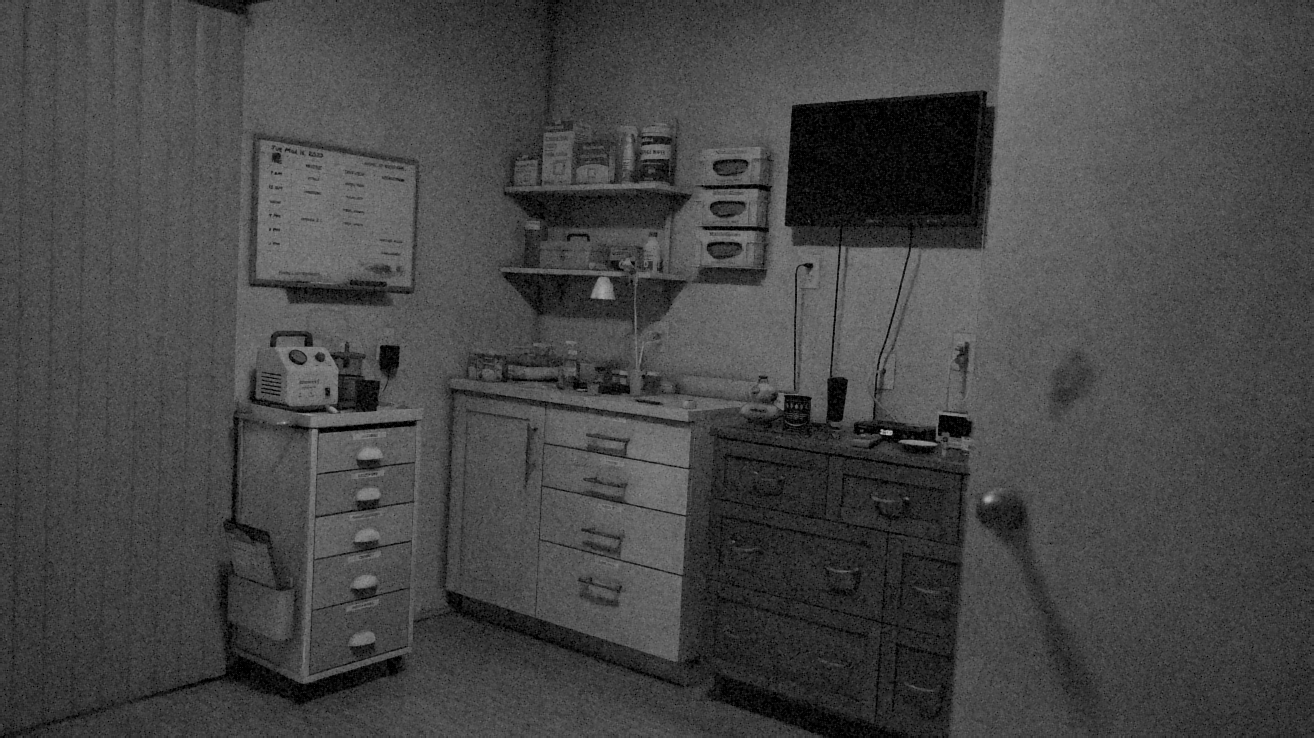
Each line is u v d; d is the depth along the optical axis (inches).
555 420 141.91
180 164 117.17
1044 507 64.40
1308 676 56.09
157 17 113.84
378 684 127.86
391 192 142.91
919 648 109.95
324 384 126.07
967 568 67.42
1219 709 58.71
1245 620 57.86
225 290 122.67
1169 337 59.98
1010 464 65.63
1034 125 64.42
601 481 134.89
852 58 133.99
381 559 126.38
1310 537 55.94
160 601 119.60
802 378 139.10
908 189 125.03
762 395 126.21
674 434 129.73
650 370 154.63
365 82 138.65
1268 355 56.99
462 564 154.10
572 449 140.10
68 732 110.21
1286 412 56.52
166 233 116.80
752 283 143.63
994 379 66.16
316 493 118.34
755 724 122.00
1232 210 57.94
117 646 115.94
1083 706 63.17
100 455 112.78
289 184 130.45
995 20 122.74
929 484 109.00
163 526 119.13
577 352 163.35
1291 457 56.41
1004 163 65.58
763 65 142.05
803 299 138.84
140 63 112.85
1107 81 61.81
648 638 132.70
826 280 136.72
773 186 141.38
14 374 105.36
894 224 126.21
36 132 105.22
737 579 123.69
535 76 163.53
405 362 147.73
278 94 128.74
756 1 142.57
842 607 115.35
